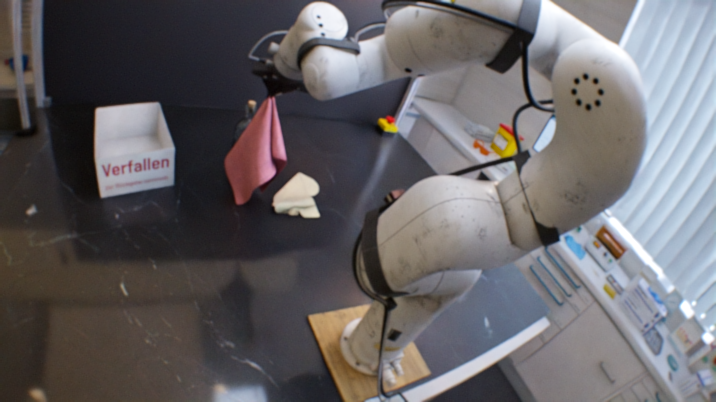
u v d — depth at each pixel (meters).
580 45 0.180
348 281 0.704
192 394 0.385
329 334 0.568
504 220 0.285
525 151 0.297
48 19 0.574
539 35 0.243
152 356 0.402
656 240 1.321
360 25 1.133
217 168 0.843
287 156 1.017
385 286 0.344
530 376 1.444
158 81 0.937
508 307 0.806
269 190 0.853
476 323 0.723
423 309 0.429
